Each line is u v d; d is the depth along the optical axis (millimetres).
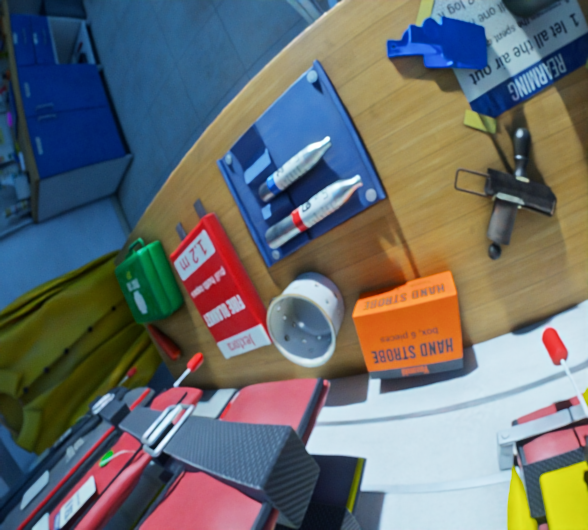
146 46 1419
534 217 244
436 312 294
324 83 297
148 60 1455
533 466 129
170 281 588
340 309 398
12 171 1274
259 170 382
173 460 245
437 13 217
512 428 169
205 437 187
